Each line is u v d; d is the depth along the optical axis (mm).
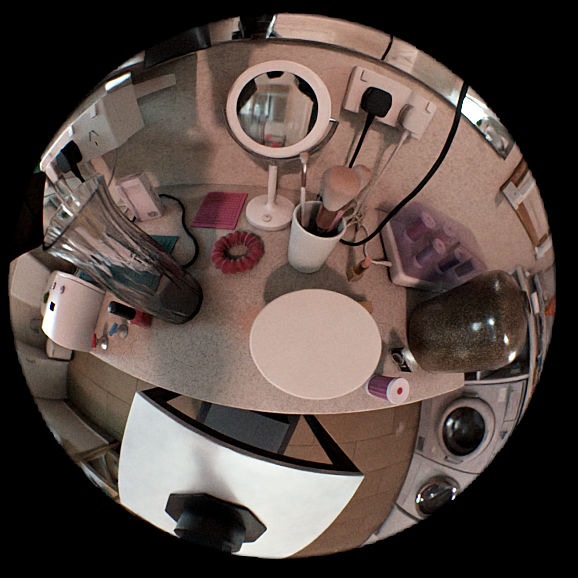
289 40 73
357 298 264
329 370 144
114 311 147
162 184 340
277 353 147
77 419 416
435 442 551
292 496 156
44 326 108
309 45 79
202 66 105
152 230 283
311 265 243
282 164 299
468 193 226
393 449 713
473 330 121
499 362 85
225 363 209
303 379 139
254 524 109
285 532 102
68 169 73
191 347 212
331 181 108
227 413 546
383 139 208
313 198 349
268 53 97
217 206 311
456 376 215
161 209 288
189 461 169
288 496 156
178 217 299
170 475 146
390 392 153
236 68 120
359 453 716
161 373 191
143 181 212
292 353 148
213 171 318
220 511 119
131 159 250
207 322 228
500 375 365
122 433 585
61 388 476
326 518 124
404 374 218
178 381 191
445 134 144
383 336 242
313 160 282
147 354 198
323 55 94
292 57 103
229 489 154
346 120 194
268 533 98
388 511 402
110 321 205
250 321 235
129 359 189
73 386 594
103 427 550
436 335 178
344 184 106
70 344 135
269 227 289
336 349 152
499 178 136
